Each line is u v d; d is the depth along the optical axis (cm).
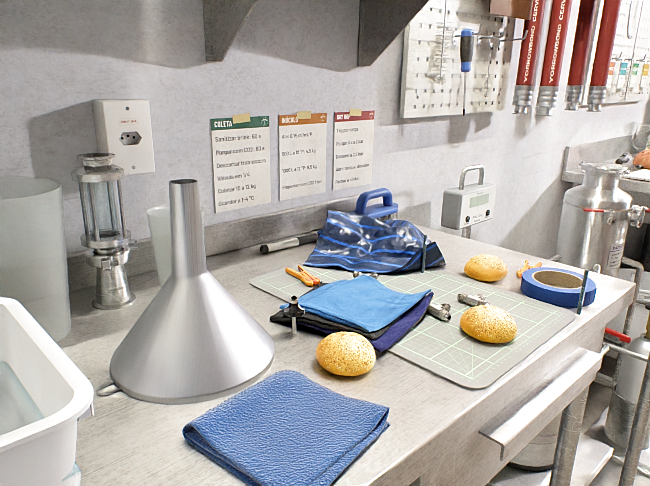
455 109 143.5
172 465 47.5
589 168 163.6
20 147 75.8
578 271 96.7
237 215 105.2
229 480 45.9
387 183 135.9
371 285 84.1
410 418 54.5
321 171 118.2
